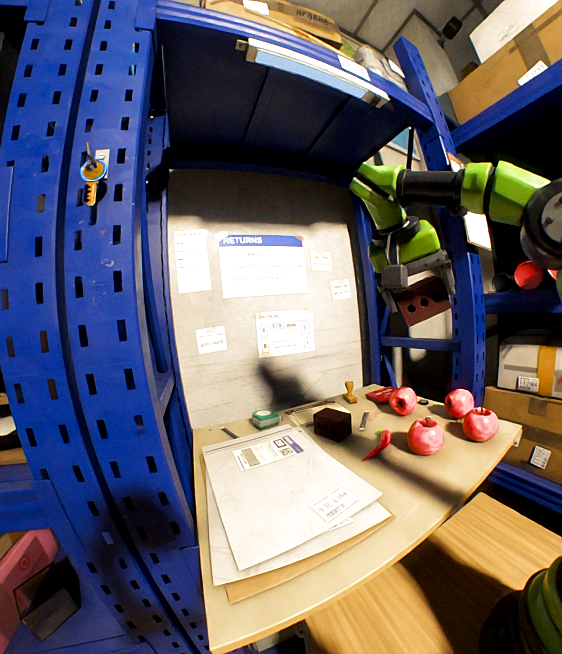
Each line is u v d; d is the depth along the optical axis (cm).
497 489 56.6
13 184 13.9
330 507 25.9
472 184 13.9
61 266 18.1
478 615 16.4
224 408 70.4
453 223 44.0
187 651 21.8
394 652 15.5
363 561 18.2
